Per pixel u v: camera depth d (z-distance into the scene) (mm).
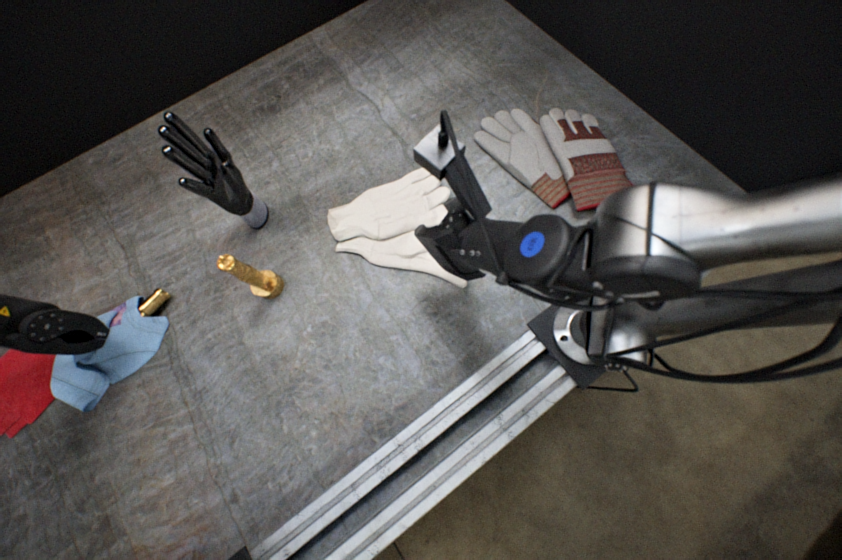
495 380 502
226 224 655
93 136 713
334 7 805
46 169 708
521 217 631
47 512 509
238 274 500
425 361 555
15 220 680
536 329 518
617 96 711
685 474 1124
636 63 651
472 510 1119
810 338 1243
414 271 606
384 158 688
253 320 591
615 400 1206
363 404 538
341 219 625
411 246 596
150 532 495
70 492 517
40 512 510
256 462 518
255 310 596
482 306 580
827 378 1198
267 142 714
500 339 561
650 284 202
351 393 544
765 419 1165
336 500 468
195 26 672
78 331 476
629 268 199
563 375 507
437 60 767
